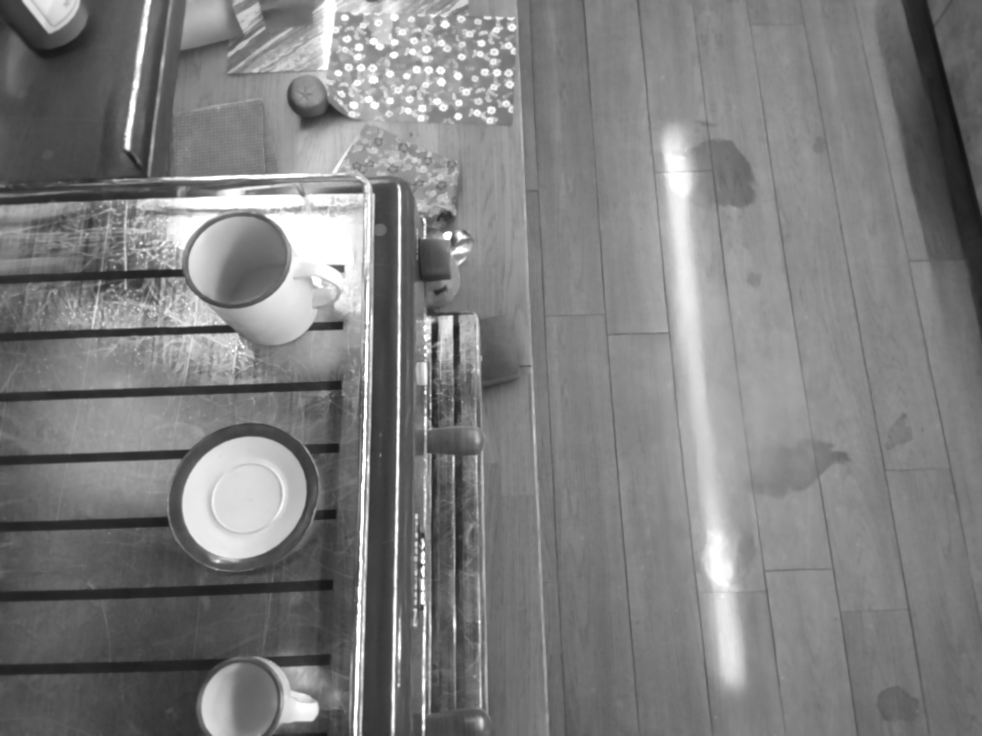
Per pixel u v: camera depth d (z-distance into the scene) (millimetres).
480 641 934
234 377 655
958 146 2263
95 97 788
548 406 2036
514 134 1238
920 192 2219
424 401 743
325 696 581
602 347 2085
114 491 626
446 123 1244
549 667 1846
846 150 2261
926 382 2052
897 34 2383
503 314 1147
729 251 2167
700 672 1842
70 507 623
